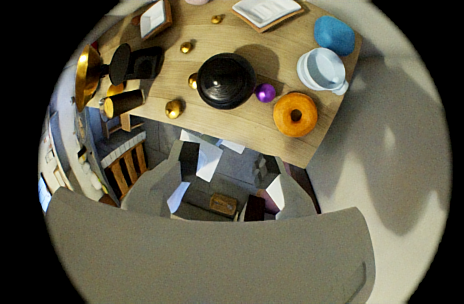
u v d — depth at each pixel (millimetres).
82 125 385
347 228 52
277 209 1765
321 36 130
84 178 659
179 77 245
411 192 73
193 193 1829
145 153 1528
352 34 89
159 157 1528
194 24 155
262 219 1405
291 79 226
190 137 539
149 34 131
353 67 164
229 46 197
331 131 370
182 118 312
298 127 255
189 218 1815
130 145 1107
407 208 74
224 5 120
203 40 187
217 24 159
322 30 116
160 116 313
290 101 226
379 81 142
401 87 76
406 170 91
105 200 867
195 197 1877
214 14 139
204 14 136
